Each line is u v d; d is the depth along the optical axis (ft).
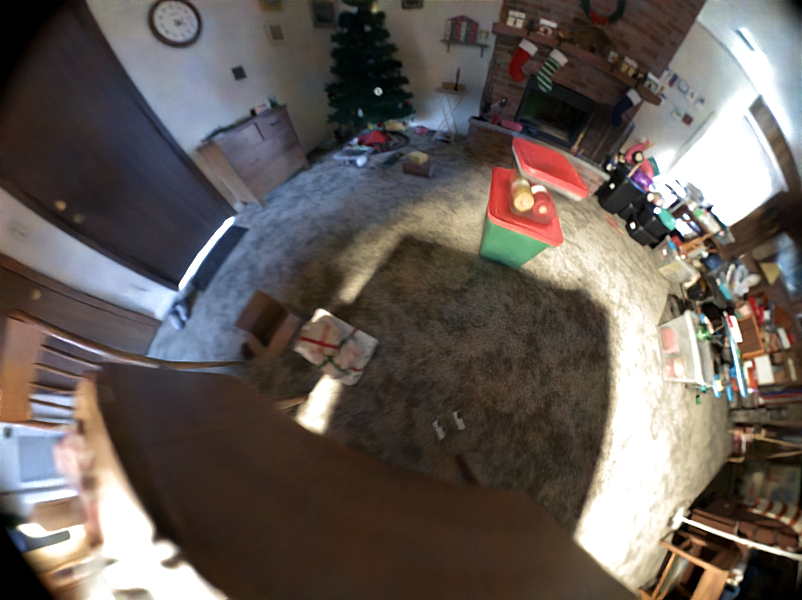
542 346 2.761
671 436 1.731
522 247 2.692
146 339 1.831
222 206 3.352
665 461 1.483
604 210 5.111
